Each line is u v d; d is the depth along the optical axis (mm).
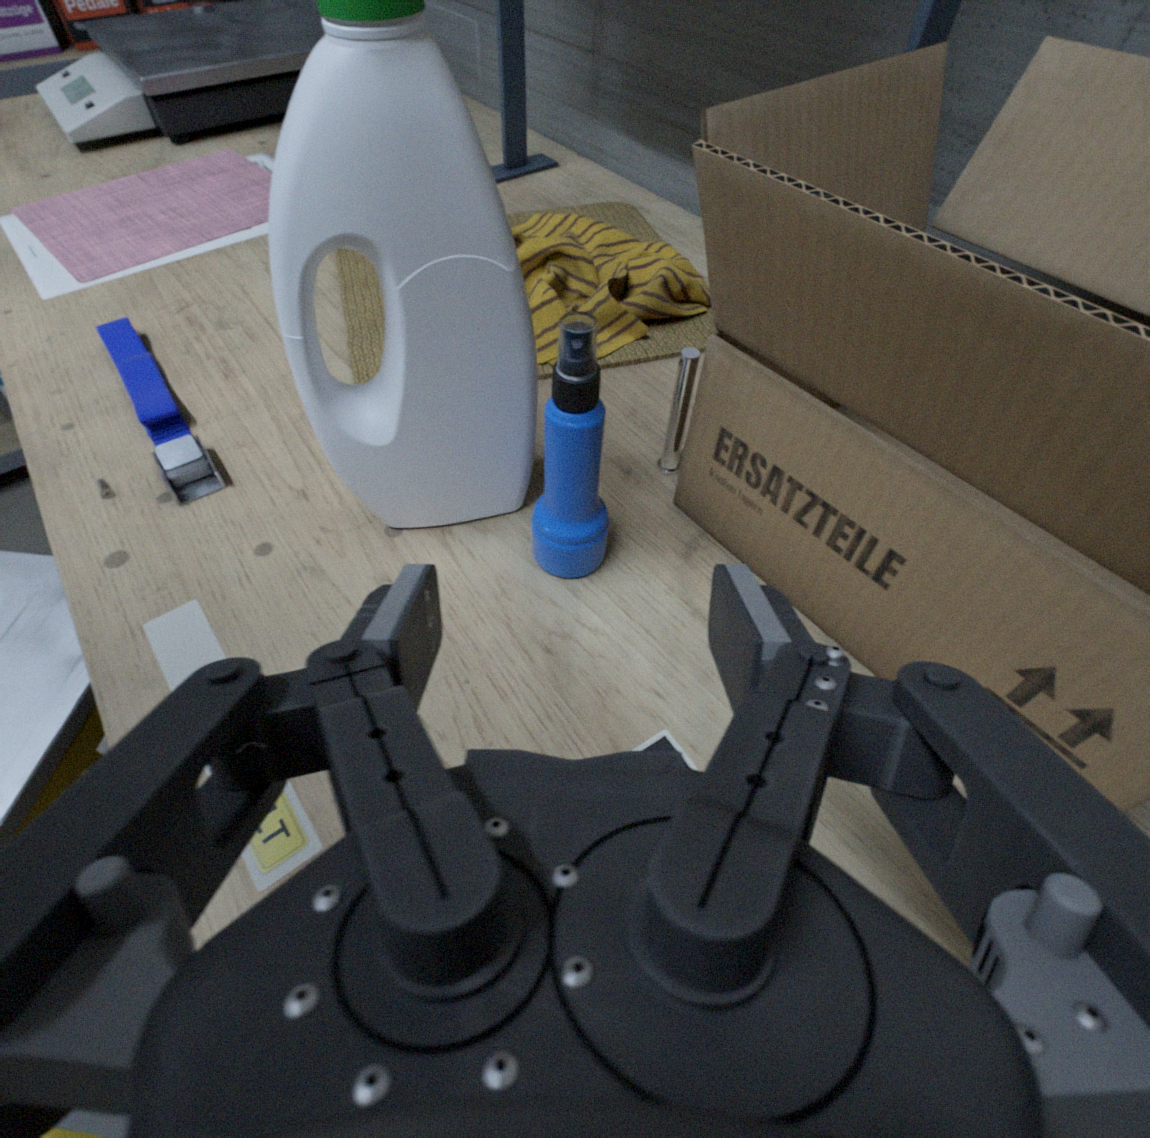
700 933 56
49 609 476
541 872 72
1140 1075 59
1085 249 338
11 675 442
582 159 782
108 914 72
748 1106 52
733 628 132
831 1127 51
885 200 358
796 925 66
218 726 96
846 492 299
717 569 147
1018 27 411
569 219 636
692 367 373
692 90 627
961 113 457
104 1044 63
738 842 65
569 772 87
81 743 438
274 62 797
